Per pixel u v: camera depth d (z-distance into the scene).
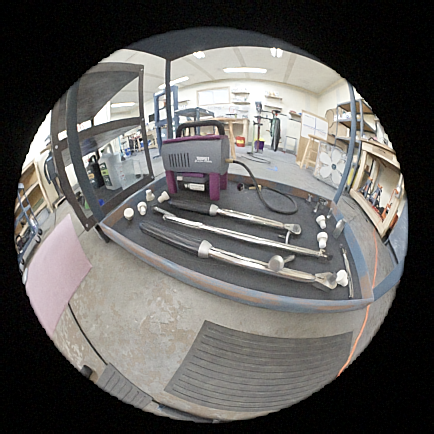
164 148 0.334
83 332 0.122
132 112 3.695
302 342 0.150
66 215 0.695
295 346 0.148
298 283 0.174
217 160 0.307
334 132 1.247
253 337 0.199
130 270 0.347
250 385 0.087
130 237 0.274
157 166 1.406
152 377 0.098
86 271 0.303
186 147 0.310
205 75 1.830
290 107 2.074
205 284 0.164
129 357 0.129
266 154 2.136
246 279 0.195
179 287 0.317
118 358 0.111
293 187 0.414
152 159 1.962
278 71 0.961
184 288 0.315
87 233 0.482
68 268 0.282
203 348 0.185
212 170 0.334
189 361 0.155
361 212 0.607
